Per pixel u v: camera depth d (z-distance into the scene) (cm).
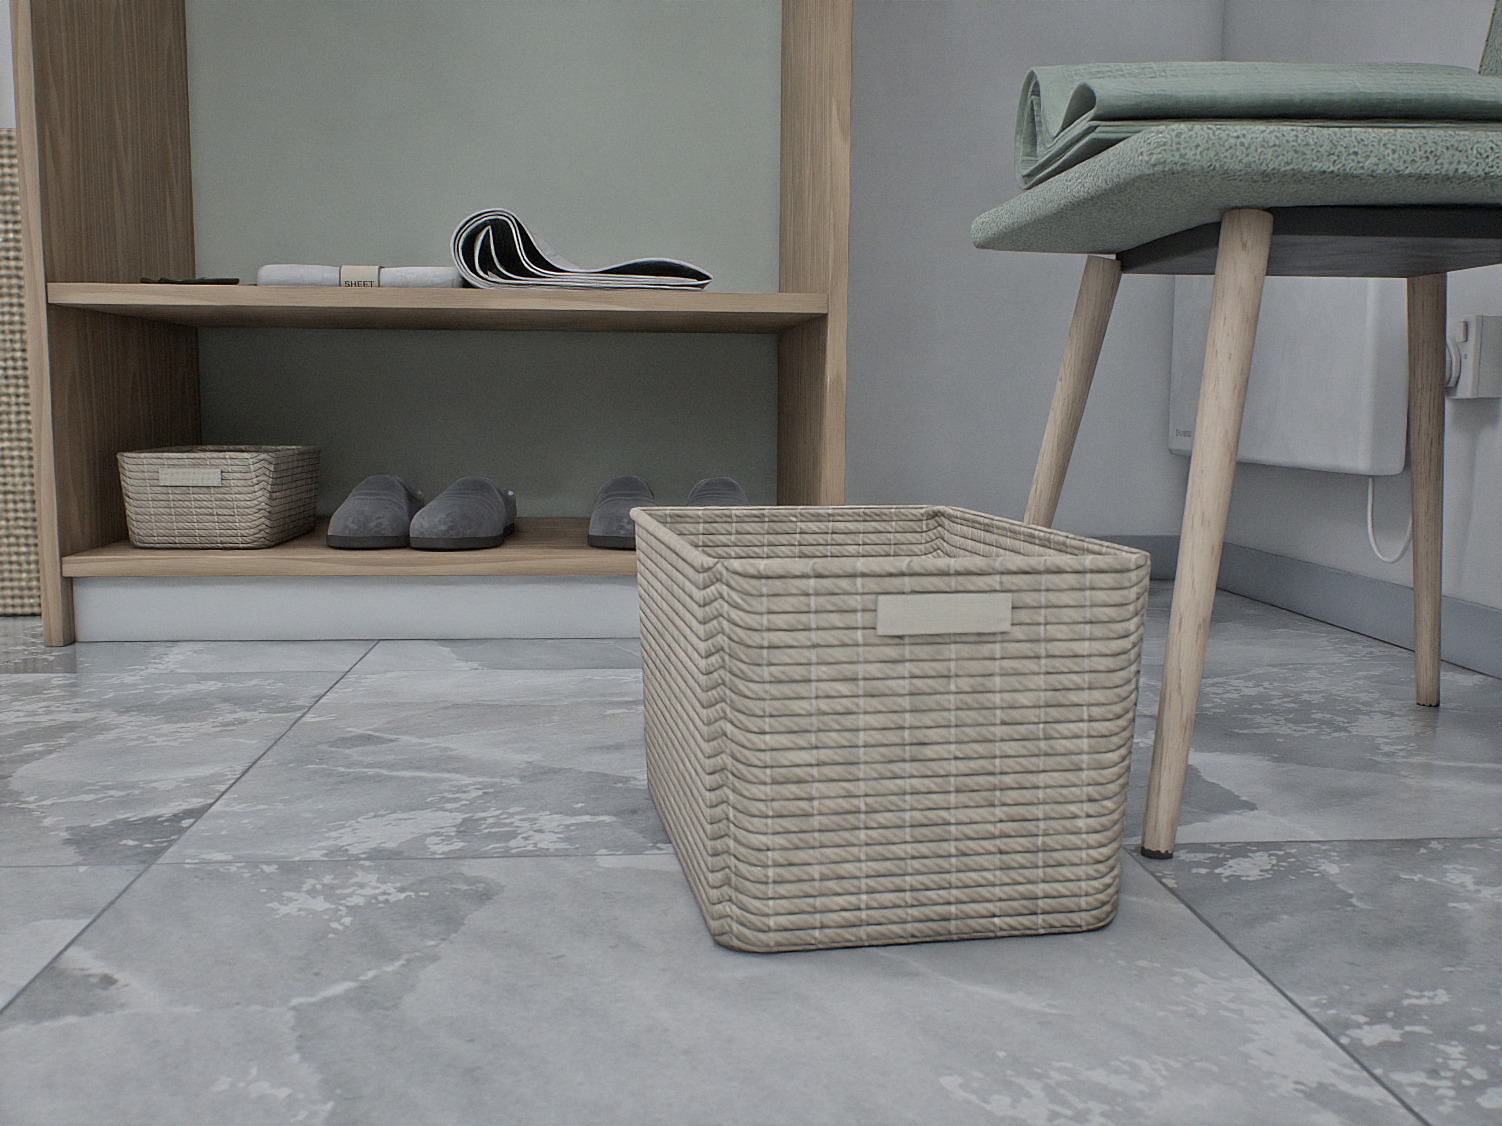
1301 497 188.7
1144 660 153.0
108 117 170.1
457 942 72.7
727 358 212.1
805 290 179.7
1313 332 167.8
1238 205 89.1
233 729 118.4
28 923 74.8
